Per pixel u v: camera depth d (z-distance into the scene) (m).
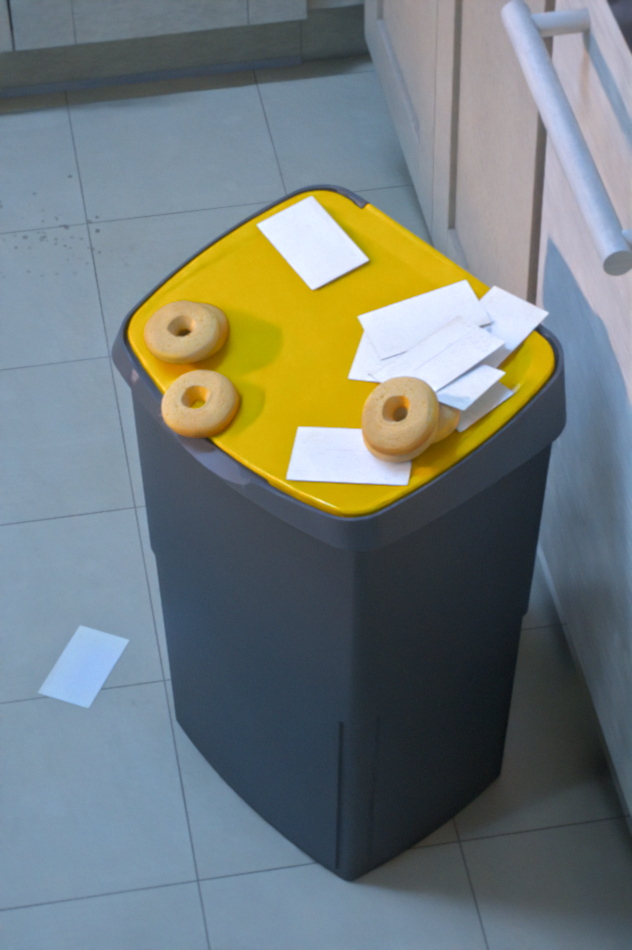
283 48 2.909
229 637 1.955
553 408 1.791
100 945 2.018
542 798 2.121
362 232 1.906
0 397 2.506
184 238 2.690
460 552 1.831
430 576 1.822
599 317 1.845
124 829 2.104
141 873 2.070
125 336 1.880
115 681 2.226
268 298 1.873
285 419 1.790
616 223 1.576
